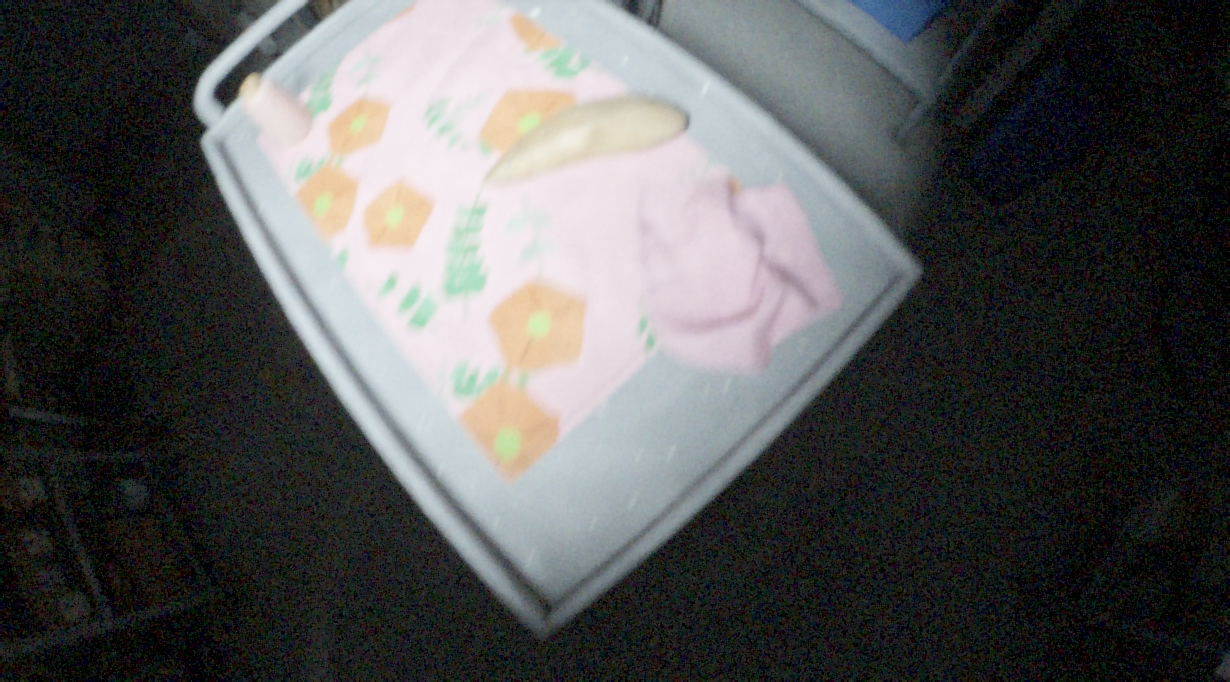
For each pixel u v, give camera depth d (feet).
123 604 2.831
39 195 3.553
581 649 3.870
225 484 4.264
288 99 1.363
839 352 1.241
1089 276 3.982
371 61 1.582
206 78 1.430
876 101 4.402
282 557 4.124
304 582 4.079
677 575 3.916
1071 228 4.073
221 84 5.073
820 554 3.856
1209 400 3.547
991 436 3.868
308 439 4.266
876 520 3.859
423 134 1.506
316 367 4.357
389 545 4.086
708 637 3.821
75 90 3.275
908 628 3.684
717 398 1.335
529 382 1.369
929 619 3.676
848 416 4.001
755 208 1.377
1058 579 3.570
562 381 1.364
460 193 1.463
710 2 4.691
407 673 3.909
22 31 1.820
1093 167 4.154
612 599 3.919
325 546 4.117
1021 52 2.860
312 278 1.464
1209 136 4.070
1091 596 2.744
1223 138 4.031
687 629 3.843
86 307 4.087
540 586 1.294
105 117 4.053
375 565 4.068
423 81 1.542
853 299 1.347
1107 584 2.721
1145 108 4.234
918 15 3.127
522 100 1.499
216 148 1.508
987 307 4.035
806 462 3.974
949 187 4.224
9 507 1.935
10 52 1.838
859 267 1.359
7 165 2.726
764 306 1.229
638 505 1.309
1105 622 2.307
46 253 3.304
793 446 4.000
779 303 1.242
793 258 1.365
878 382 4.021
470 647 3.921
